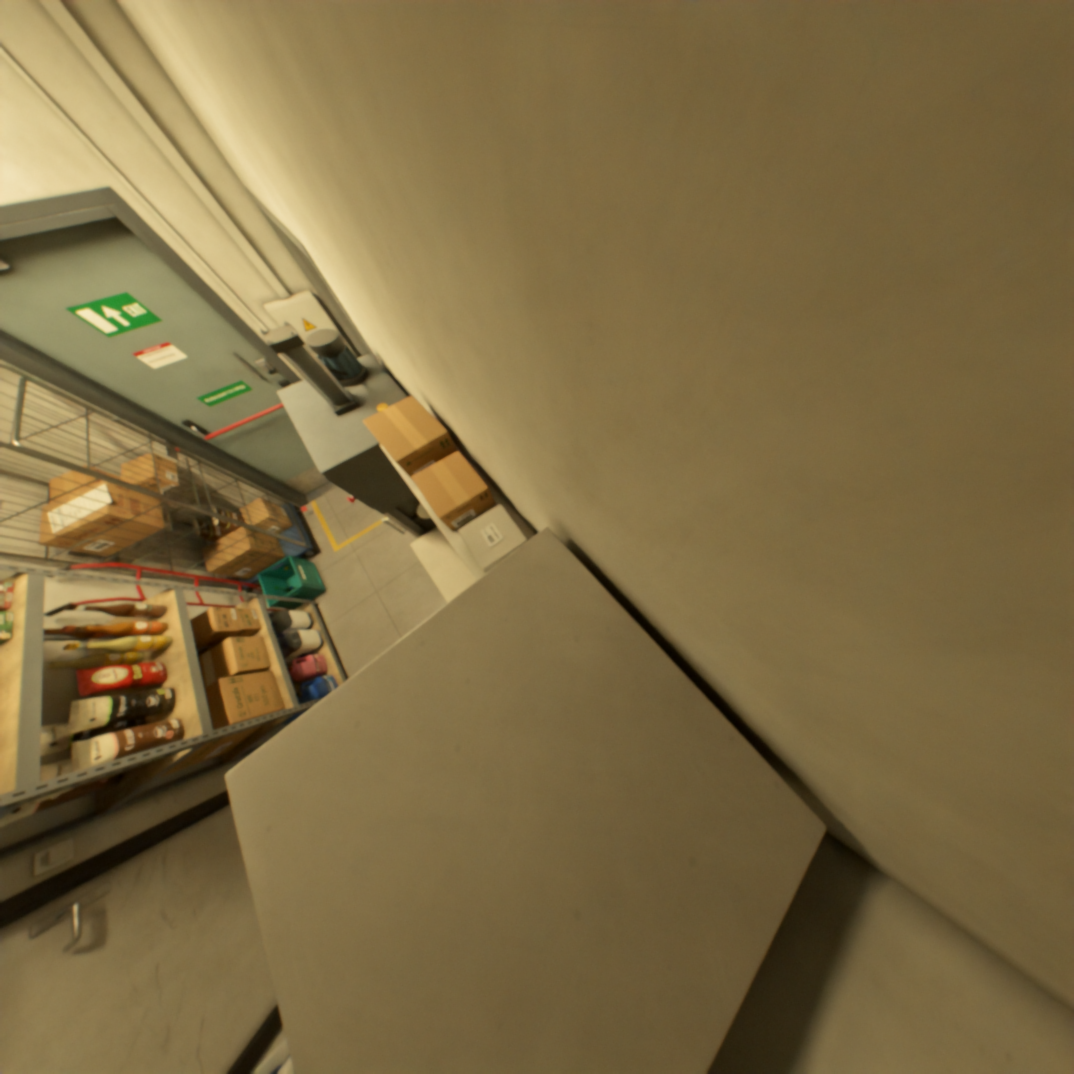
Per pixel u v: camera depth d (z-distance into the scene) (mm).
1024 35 53
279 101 361
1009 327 73
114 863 1012
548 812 364
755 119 84
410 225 293
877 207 77
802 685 252
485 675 439
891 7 60
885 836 306
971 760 162
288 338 881
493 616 482
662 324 148
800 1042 318
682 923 320
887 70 65
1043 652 108
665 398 176
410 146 215
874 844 341
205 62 525
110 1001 861
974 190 66
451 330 387
